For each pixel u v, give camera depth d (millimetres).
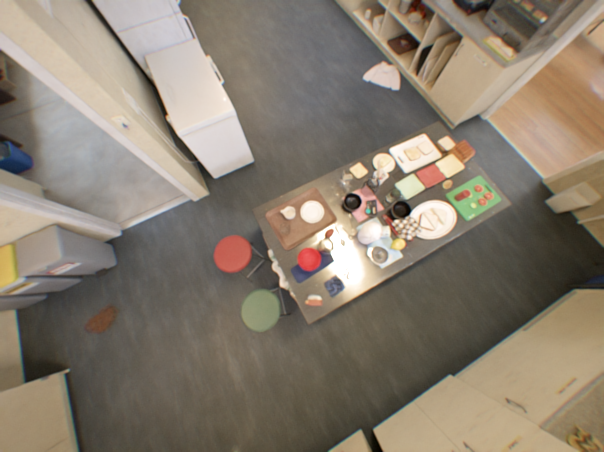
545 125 2892
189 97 1884
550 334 1801
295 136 2791
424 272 2278
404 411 1780
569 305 1997
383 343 2069
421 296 2203
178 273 2251
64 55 1001
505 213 2492
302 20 3496
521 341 1873
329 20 3503
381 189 1571
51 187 2540
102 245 2191
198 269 2265
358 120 2880
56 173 2598
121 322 2102
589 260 2332
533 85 3115
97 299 2164
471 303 2187
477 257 2331
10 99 2916
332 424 1870
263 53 3253
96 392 1922
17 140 2741
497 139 2811
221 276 2246
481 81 2246
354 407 1910
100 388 1932
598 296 1904
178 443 1818
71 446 1762
